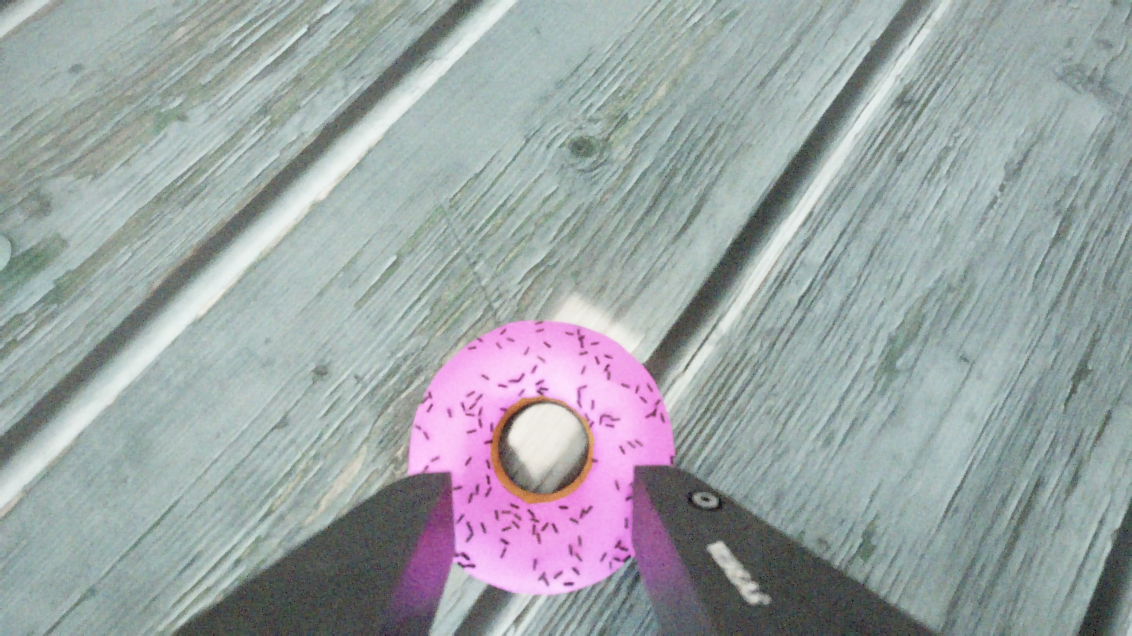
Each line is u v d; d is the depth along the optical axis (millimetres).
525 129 215
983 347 193
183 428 178
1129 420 187
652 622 164
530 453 178
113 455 175
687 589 70
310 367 185
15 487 171
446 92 219
